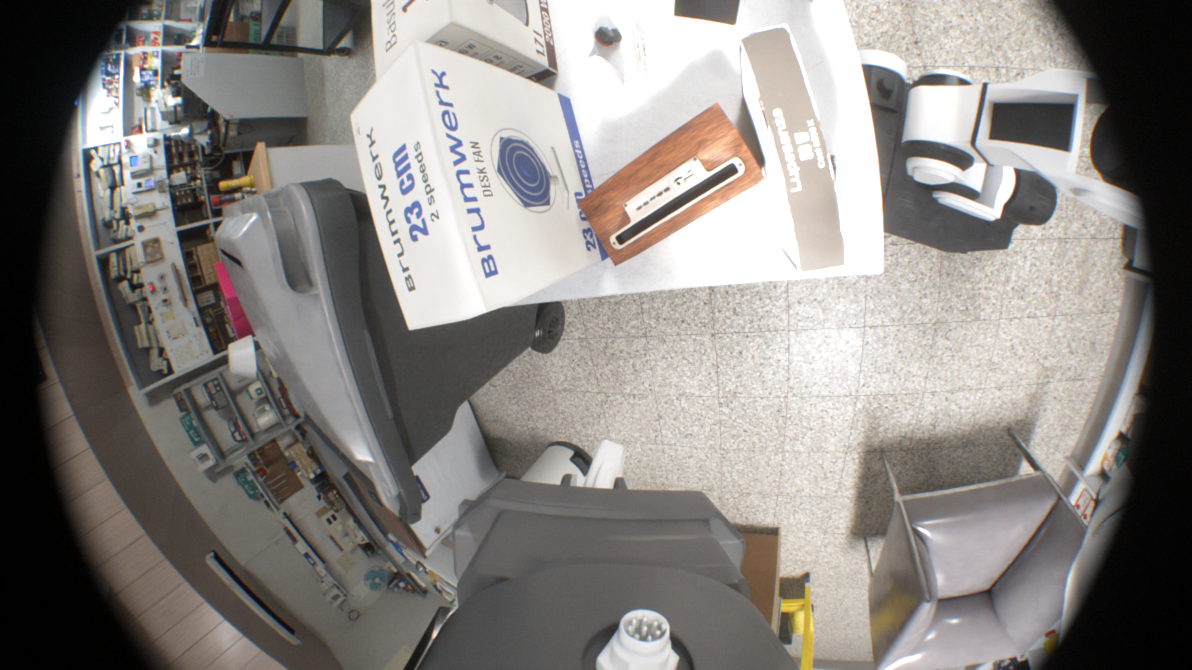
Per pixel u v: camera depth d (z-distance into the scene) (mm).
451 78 256
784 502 1385
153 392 1423
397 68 234
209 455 1693
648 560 82
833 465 1207
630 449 1697
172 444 1517
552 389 1788
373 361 571
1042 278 561
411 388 735
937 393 898
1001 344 712
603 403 1661
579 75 442
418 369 748
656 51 382
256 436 2261
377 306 606
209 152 1657
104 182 861
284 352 485
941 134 320
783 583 1578
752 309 1168
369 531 2719
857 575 1314
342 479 2610
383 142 275
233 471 2008
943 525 650
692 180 348
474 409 2228
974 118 257
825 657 1682
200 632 735
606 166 483
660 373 1449
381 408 609
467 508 123
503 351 1096
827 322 1049
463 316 303
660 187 367
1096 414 446
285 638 1500
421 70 225
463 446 2048
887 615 691
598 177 495
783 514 1411
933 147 342
